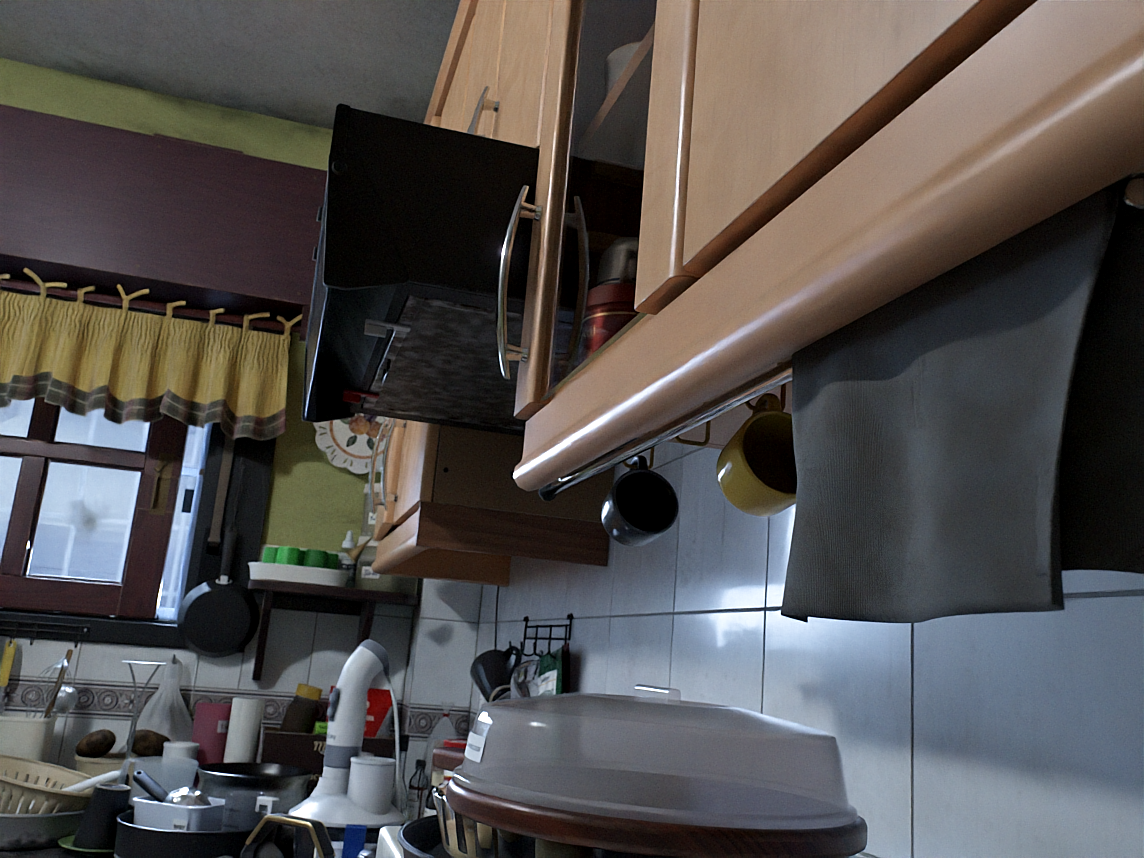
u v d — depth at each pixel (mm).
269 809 1801
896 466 407
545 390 866
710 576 1185
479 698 2332
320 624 2479
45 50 2483
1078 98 275
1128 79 258
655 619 1335
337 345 1345
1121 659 605
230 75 2513
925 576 366
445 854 693
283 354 2460
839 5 410
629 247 892
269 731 2374
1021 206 306
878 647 842
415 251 935
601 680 1514
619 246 896
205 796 1890
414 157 952
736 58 510
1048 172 289
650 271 595
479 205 961
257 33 2329
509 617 2154
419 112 2604
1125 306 311
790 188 448
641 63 811
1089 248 313
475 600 2471
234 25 2307
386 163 943
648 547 1397
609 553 1560
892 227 354
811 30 431
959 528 346
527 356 890
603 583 1568
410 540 1556
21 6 2315
